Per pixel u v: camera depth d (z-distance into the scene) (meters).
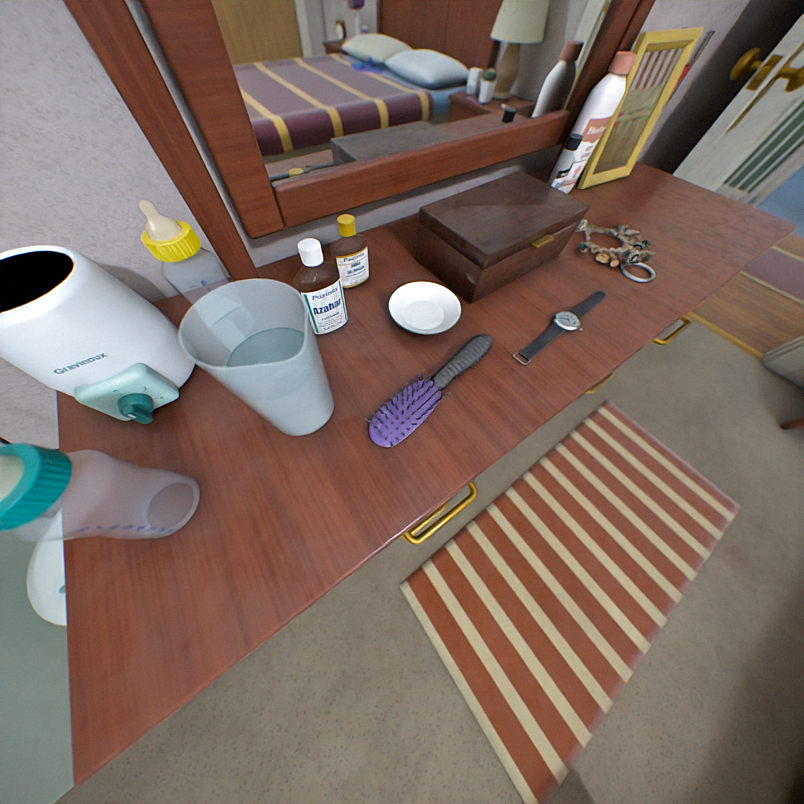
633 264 0.471
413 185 0.438
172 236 0.253
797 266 1.833
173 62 0.226
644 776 0.693
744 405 1.268
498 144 0.471
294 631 0.823
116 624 0.214
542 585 0.890
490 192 0.420
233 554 0.240
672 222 0.547
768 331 1.519
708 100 0.909
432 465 0.284
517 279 0.444
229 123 0.270
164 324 0.293
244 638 0.211
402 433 0.284
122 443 0.289
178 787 0.669
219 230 0.331
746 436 1.187
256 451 0.287
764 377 1.354
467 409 0.319
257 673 0.775
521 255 0.389
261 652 0.798
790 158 1.856
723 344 1.462
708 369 1.372
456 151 0.435
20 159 0.261
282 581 0.230
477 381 0.339
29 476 0.142
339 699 0.752
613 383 1.316
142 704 0.192
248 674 0.773
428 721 0.734
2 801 0.371
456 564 0.915
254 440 0.294
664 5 0.537
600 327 0.392
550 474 1.077
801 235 2.046
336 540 0.247
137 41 0.208
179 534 0.247
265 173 0.317
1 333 0.198
